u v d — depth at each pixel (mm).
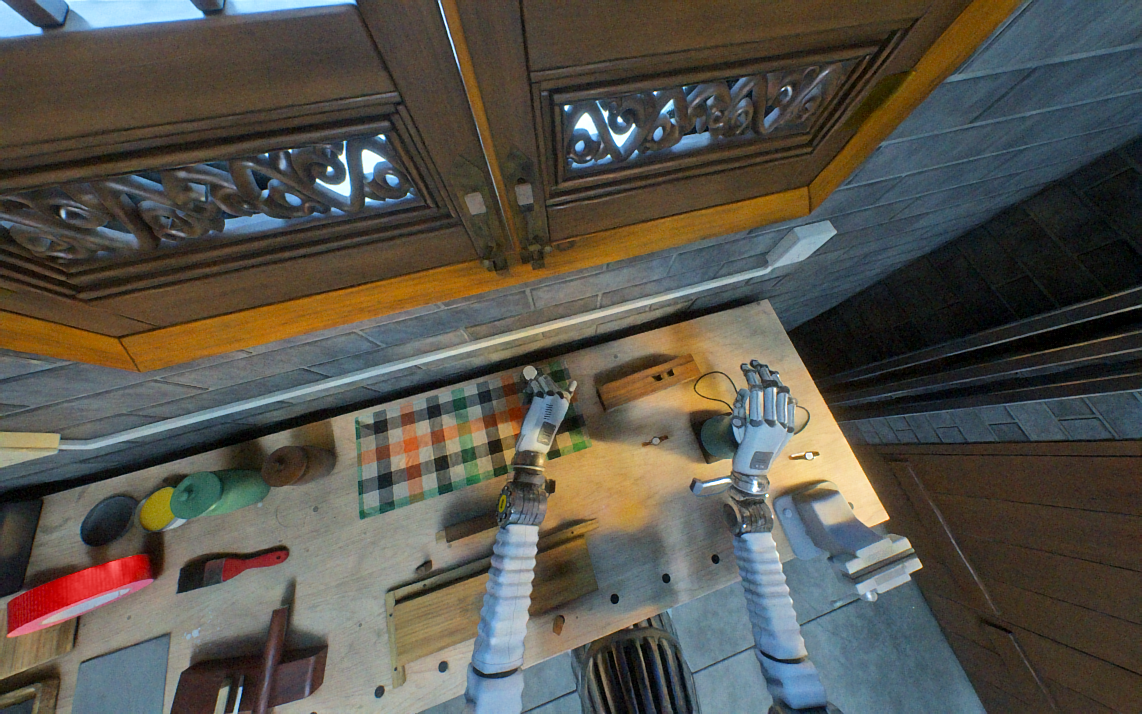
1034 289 821
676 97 254
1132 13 329
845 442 703
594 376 730
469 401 697
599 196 323
